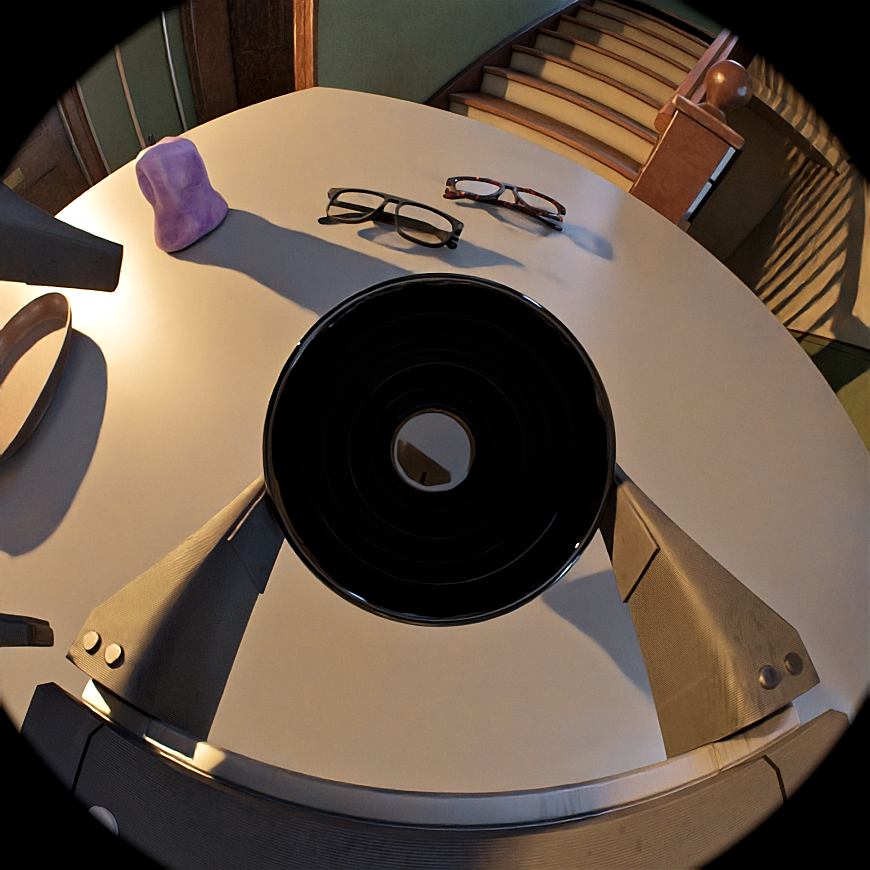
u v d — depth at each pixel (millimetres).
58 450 173
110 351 212
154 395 205
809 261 1232
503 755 150
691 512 230
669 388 276
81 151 671
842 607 211
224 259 264
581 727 160
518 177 398
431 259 291
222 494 189
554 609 190
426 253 294
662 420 259
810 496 266
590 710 165
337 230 294
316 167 348
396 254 288
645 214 436
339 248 283
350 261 277
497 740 154
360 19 587
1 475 148
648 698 169
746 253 2410
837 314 895
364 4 530
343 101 500
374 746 145
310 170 344
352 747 143
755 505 244
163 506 178
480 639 179
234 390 216
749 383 311
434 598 84
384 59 819
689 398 277
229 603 62
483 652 176
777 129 1298
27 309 188
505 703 164
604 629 188
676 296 344
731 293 396
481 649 176
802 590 214
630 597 68
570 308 292
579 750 153
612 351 280
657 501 229
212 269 258
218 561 60
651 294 332
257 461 200
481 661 173
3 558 125
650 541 62
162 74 700
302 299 254
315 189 324
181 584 51
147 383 208
